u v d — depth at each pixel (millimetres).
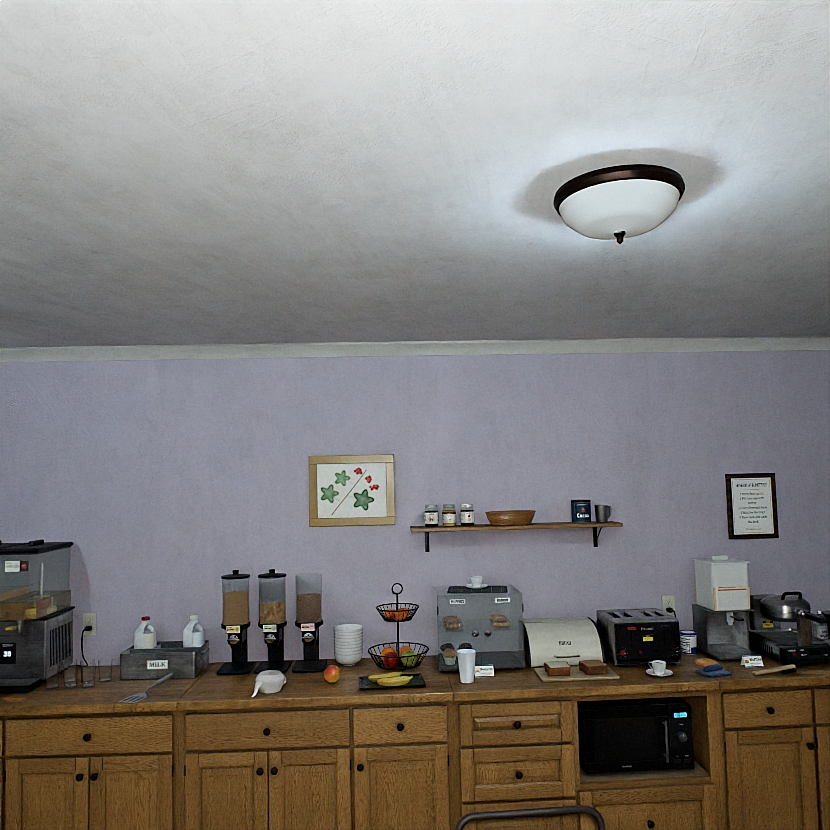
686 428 3905
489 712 3097
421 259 2403
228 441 3785
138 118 1431
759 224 2129
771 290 2910
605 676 3212
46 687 3264
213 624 3698
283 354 3825
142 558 3711
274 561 3741
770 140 1587
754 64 1287
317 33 1173
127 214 1938
